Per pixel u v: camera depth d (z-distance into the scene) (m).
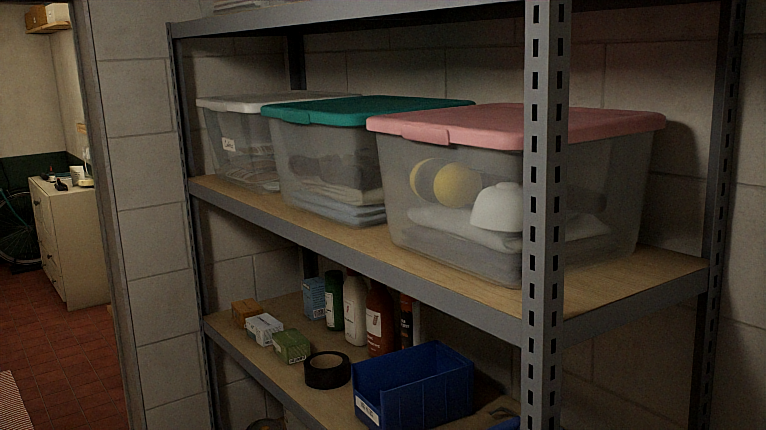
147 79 2.018
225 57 2.141
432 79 1.621
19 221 6.214
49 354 4.233
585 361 1.363
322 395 1.607
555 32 0.773
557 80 0.788
